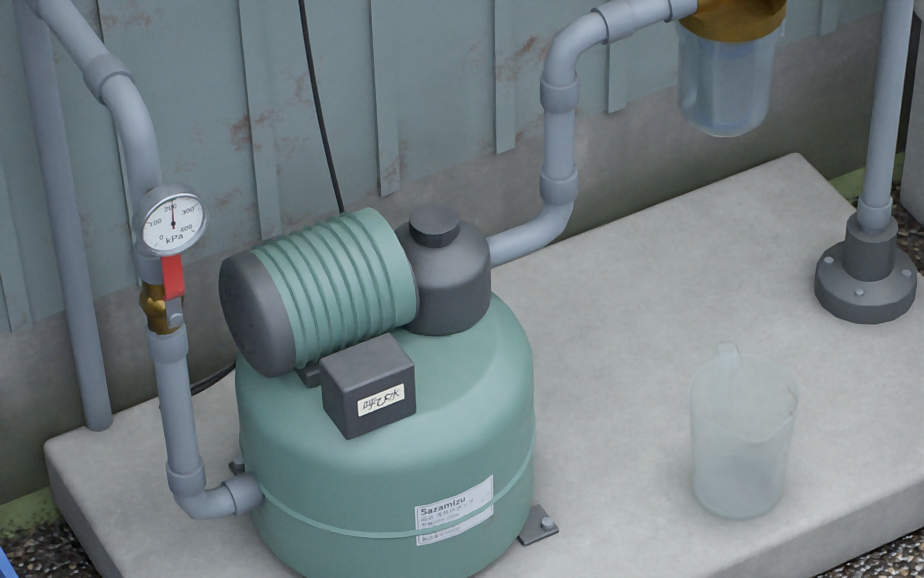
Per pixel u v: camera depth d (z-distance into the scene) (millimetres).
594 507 2875
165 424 2618
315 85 2681
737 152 3268
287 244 2598
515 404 2684
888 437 2949
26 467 2990
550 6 2940
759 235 3176
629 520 2863
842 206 3212
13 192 2719
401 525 2687
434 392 2652
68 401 2957
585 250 3156
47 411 2950
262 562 2820
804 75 3238
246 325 2596
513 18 2913
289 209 2939
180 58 2717
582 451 2932
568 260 3144
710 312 3084
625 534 2849
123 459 2921
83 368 2878
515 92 3001
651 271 3131
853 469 2916
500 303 2764
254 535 2846
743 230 3181
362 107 2894
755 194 3226
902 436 2950
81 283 2789
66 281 2783
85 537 2915
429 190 3034
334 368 2574
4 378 2883
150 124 2354
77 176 2749
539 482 2900
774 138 3287
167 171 2809
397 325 2654
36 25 2538
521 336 2738
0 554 2550
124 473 2906
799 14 3160
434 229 2643
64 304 2817
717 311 3085
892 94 2877
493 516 2749
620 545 2838
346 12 2792
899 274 3075
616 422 2963
